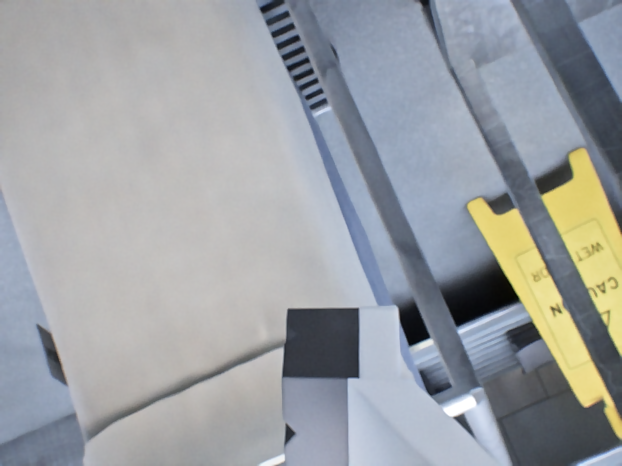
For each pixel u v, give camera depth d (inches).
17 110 47.40
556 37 42.62
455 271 126.79
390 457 5.58
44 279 45.44
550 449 134.83
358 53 83.91
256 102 46.11
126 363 42.85
